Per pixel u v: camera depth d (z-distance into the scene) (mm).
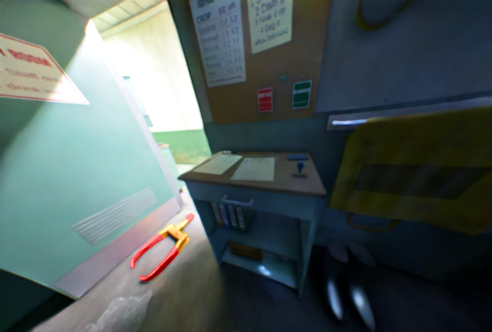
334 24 493
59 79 835
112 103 1035
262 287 882
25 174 762
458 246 726
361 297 754
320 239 1051
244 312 789
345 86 559
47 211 823
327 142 688
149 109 2972
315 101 610
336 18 485
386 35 469
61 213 863
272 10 521
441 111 462
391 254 886
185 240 1273
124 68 2680
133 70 2630
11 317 929
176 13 650
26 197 770
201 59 696
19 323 946
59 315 931
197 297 877
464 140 473
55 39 834
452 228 612
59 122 835
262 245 747
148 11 2029
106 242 1059
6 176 727
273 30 545
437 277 853
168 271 1043
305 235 613
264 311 784
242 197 523
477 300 815
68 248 903
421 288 844
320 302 798
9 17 743
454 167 512
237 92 713
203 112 860
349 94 567
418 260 840
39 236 814
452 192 559
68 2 872
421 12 436
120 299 935
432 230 727
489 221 554
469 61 452
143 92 2810
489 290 728
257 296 845
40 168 793
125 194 1140
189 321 788
